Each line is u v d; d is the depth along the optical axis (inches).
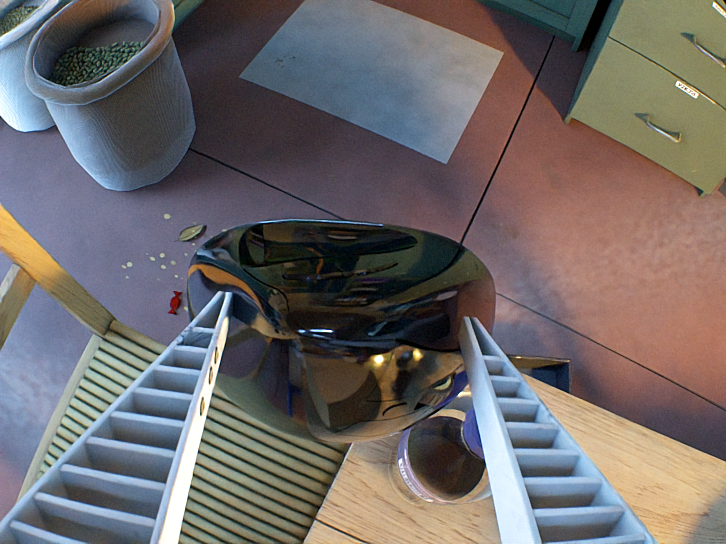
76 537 3.86
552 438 5.30
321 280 6.14
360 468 18.72
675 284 53.16
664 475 18.63
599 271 53.39
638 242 54.77
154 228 53.66
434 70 61.89
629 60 47.29
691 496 18.25
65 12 43.32
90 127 43.94
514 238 54.38
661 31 42.16
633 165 58.34
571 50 64.48
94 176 50.82
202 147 57.20
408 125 58.84
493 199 55.90
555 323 51.30
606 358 50.14
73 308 28.22
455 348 7.29
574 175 57.40
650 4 40.37
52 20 42.89
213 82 60.47
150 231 53.54
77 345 49.10
